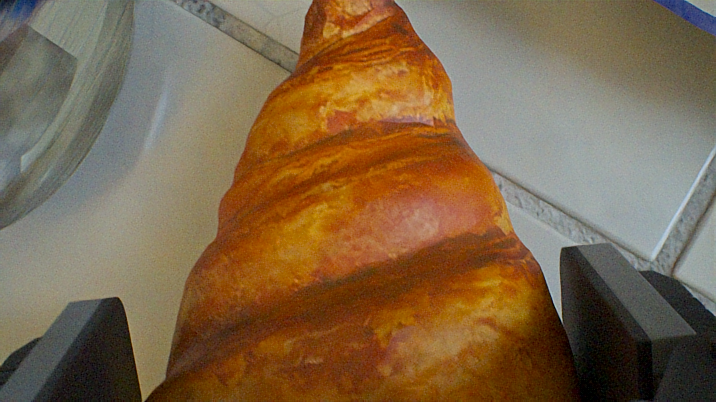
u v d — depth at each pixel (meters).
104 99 0.153
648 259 0.152
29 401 0.102
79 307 0.130
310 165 0.129
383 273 0.119
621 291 0.112
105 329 0.126
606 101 0.156
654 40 0.157
